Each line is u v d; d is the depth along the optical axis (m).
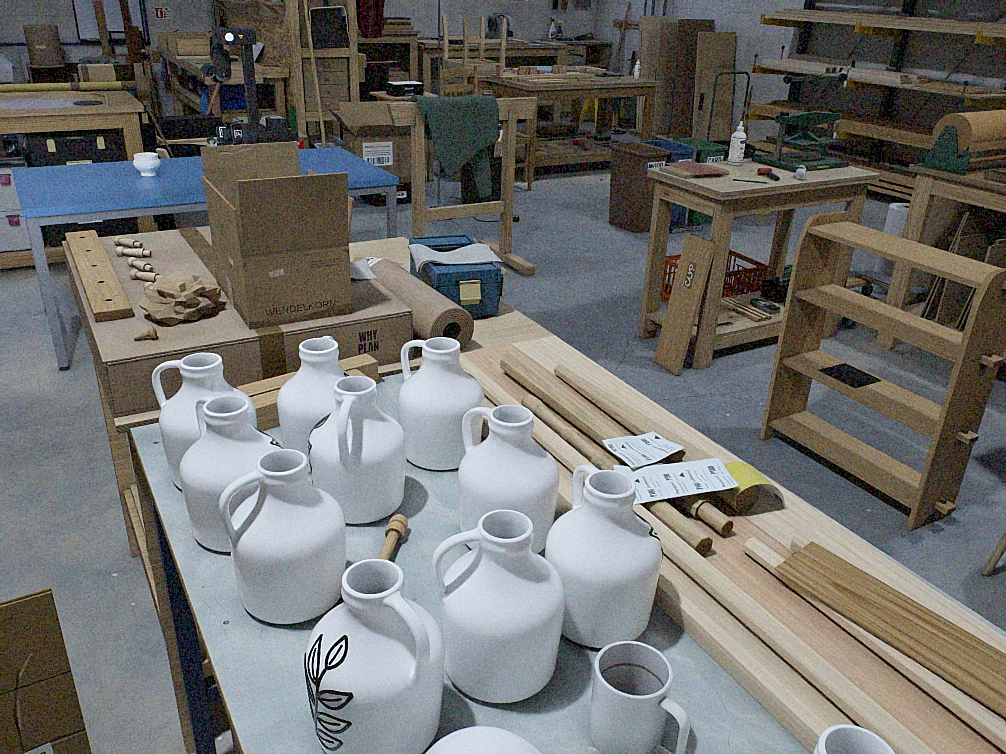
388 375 1.762
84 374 3.642
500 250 5.235
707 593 1.102
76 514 2.728
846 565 1.101
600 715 0.888
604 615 1.011
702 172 3.758
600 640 1.031
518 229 5.935
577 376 1.624
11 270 4.801
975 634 1.049
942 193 3.803
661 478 1.285
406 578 1.155
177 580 1.608
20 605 1.294
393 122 4.541
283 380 1.578
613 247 5.622
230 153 1.788
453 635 0.935
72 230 4.838
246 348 1.612
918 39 7.045
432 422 1.353
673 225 6.098
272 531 1.012
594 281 4.984
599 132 8.295
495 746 0.731
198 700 1.745
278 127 3.299
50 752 1.379
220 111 6.623
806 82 8.094
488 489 1.140
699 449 1.352
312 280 1.662
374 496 1.238
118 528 2.669
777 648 0.995
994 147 3.768
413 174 4.730
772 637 1.001
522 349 1.794
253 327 1.641
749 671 0.981
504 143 4.949
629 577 0.991
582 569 0.994
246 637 1.044
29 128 4.473
